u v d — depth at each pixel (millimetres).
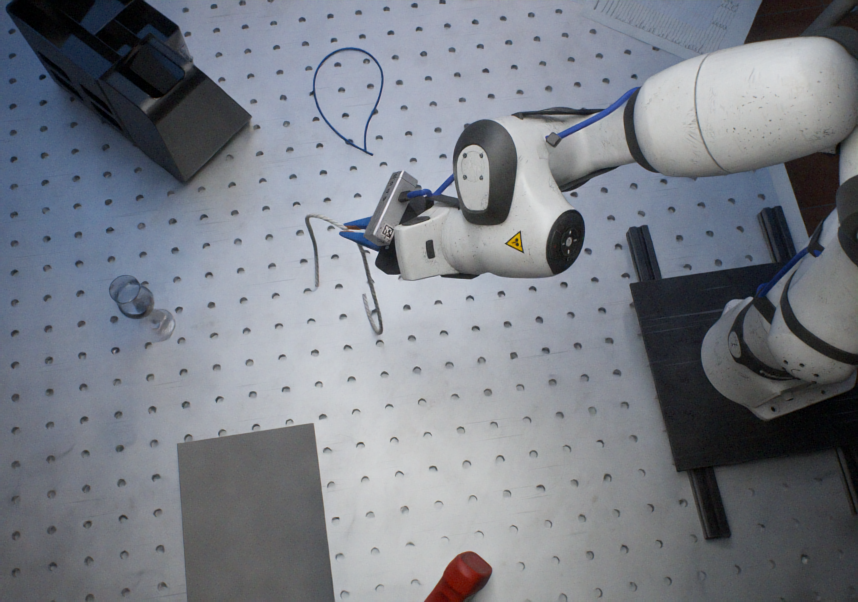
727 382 1339
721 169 807
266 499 1342
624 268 1471
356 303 1451
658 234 1492
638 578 1308
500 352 1423
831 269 974
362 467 1362
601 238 1489
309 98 1579
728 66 769
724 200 1513
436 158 1540
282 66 1602
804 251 1068
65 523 1335
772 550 1322
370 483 1354
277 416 1388
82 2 1490
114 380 1411
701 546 1323
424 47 1615
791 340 1014
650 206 1509
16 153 1542
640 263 1442
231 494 1344
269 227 1496
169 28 1467
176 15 1638
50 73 1539
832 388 1357
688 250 1482
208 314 1444
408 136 1568
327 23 1632
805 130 739
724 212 1505
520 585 1305
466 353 1422
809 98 725
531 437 1377
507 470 1360
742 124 759
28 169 1532
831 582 1307
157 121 1323
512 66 1608
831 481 1355
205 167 1534
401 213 1077
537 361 1418
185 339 1430
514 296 1455
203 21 1633
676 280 1426
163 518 1337
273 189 1520
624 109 909
